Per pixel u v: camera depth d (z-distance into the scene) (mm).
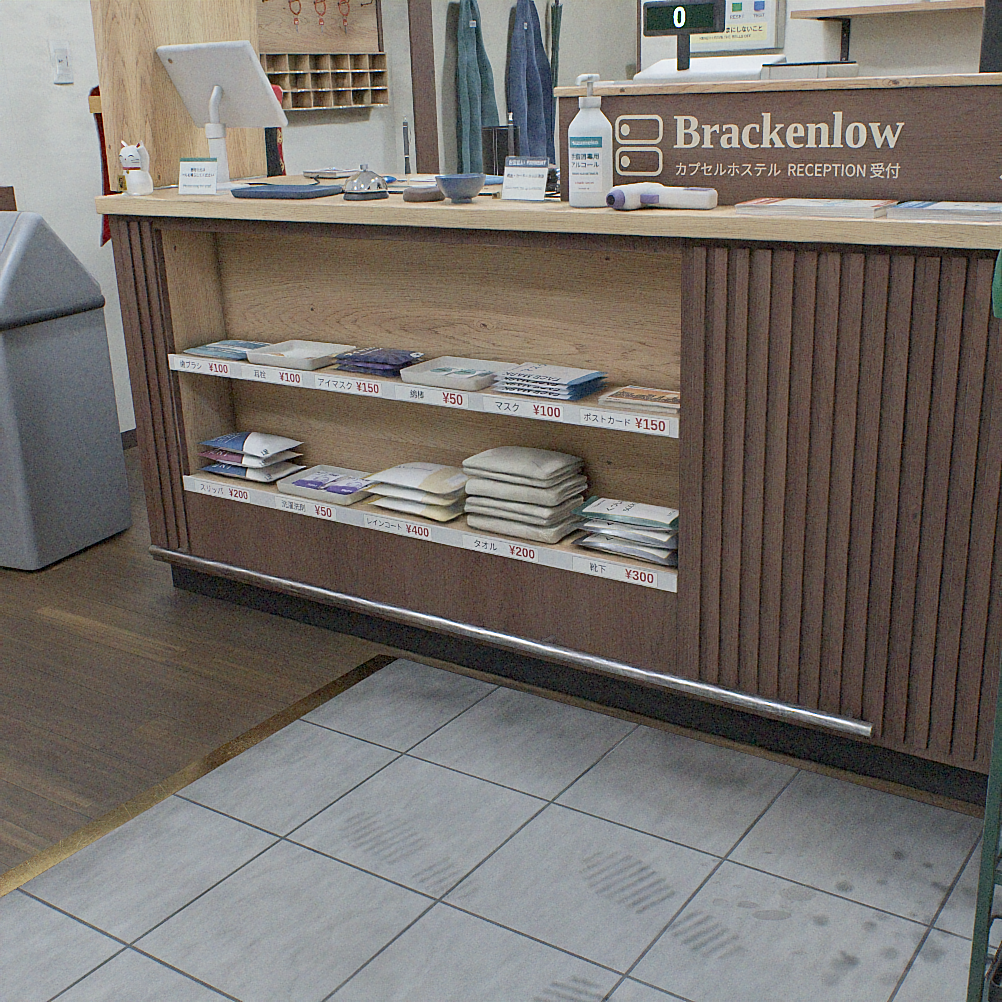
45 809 2051
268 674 2498
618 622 2210
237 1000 1598
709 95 1949
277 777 2114
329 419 2701
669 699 2245
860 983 1588
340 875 1845
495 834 1932
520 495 2279
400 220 2191
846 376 1842
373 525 2475
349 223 2259
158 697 2419
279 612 2773
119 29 2604
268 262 2671
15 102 3609
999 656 1832
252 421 2837
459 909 1759
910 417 1813
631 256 2183
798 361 1885
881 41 3876
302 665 2532
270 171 3657
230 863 1883
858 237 1752
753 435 1954
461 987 1607
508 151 2619
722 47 4075
